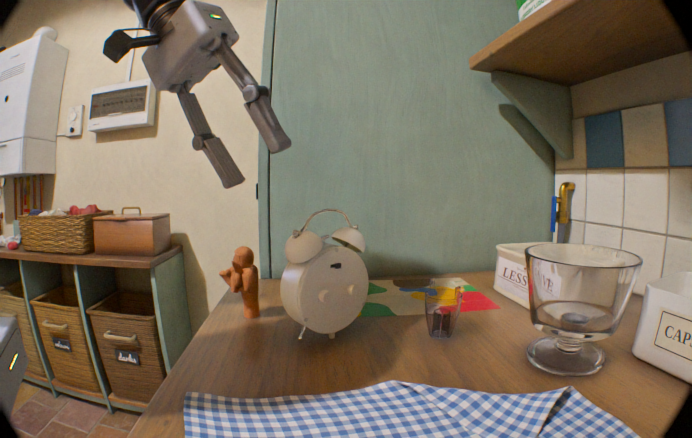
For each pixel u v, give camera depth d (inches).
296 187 23.06
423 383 10.02
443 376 10.36
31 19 48.18
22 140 41.71
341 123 22.95
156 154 56.46
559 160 24.09
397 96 23.14
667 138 12.74
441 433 7.34
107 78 53.61
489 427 7.19
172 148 56.70
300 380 10.35
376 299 18.87
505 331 13.52
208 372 10.36
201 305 59.81
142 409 47.42
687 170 11.37
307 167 23.01
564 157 22.53
